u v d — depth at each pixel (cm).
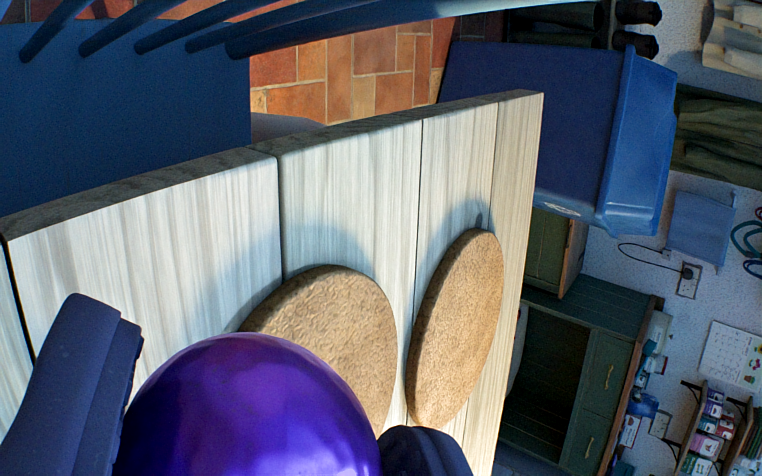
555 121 155.2
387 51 152.3
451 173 41.8
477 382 60.0
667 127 135.9
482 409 64.5
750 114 173.2
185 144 53.9
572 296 238.2
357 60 141.8
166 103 50.6
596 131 146.9
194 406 5.6
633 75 140.2
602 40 223.4
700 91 189.8
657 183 136.2
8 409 15.8
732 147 184.6
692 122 193.7
